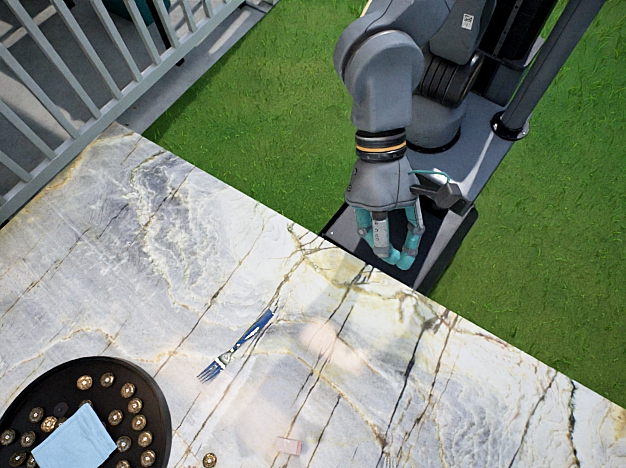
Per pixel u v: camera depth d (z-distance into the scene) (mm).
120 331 890
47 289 934
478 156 951
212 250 969
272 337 879
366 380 839
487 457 777
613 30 2317
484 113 1005
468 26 671
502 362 850
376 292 919
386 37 398
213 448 790
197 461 781
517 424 800
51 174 1784
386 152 457
